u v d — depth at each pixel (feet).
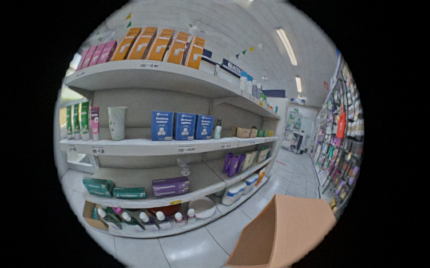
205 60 1.647
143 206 0.765
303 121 16.042
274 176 3.987
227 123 2.507
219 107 2.218
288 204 0.678
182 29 2.954
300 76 4.439
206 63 1.682
